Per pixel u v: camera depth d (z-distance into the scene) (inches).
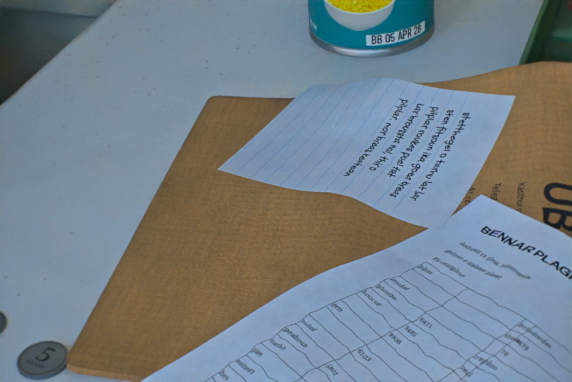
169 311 18.31
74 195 21.54
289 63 25.39
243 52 25.97
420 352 17.06
